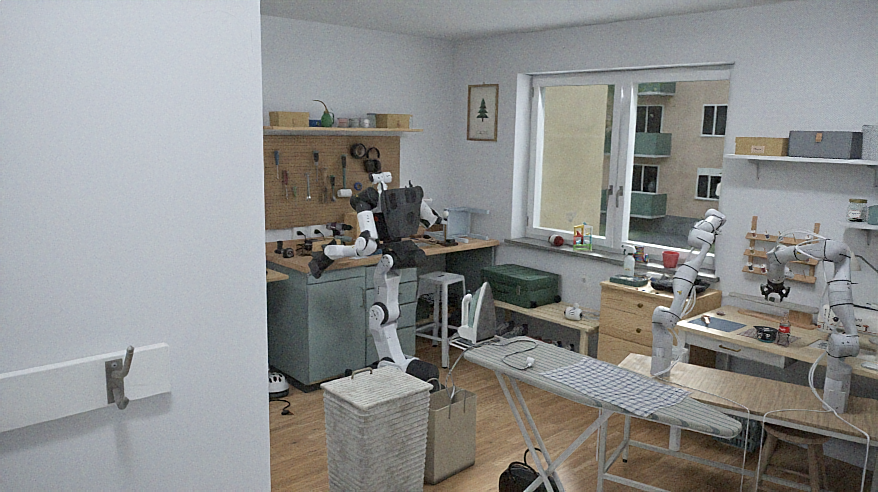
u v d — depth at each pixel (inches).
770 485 136.15
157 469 38.85
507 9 162.98
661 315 126.25
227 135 38.90
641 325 162.72
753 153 147.46
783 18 147.72
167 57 36.08
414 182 221.19
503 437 154.82
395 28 198.76
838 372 111.98
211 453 40.99
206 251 39.02
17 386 32.79
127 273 36.24
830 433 107.46
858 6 136.92
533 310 189.52
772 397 118.93
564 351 109.62
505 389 110.00
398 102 212.32
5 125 31.62
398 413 120.21
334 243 158.75
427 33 208.06
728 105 164.65
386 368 132.59
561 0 150.14
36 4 31.78
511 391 181.94
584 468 141.43
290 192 190.03
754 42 152.77
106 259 35.43
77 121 33.62
